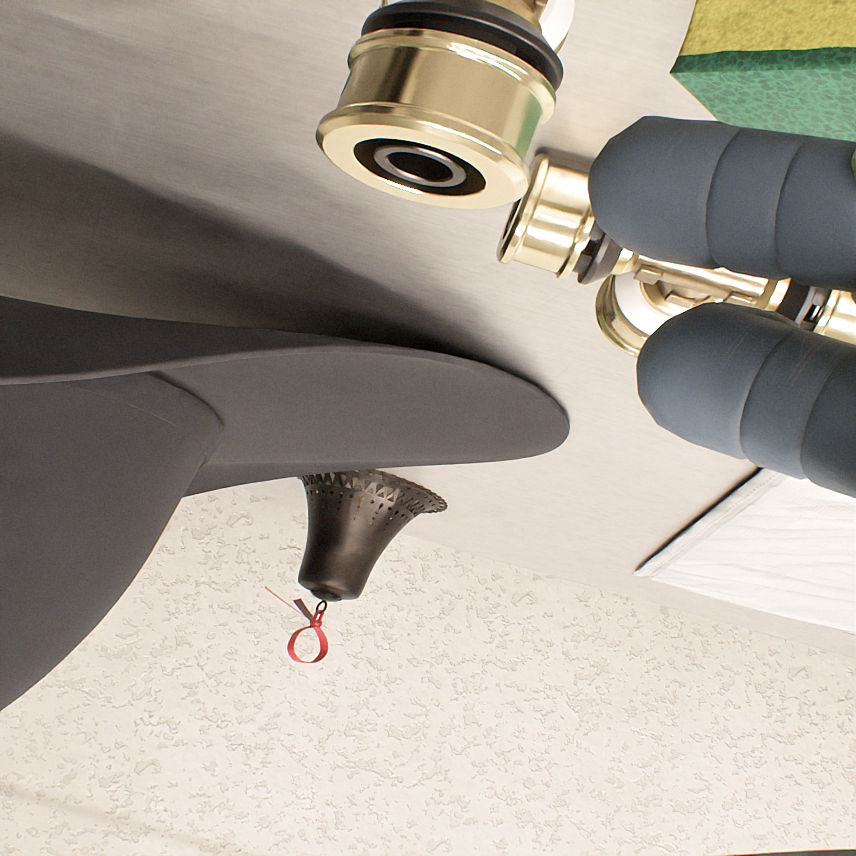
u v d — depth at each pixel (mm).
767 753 861
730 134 171
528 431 619
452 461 679
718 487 645
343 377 560
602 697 858
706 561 733
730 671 868
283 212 503
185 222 529
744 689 867
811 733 865
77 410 539
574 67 383
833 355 171
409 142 249
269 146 463
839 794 860
